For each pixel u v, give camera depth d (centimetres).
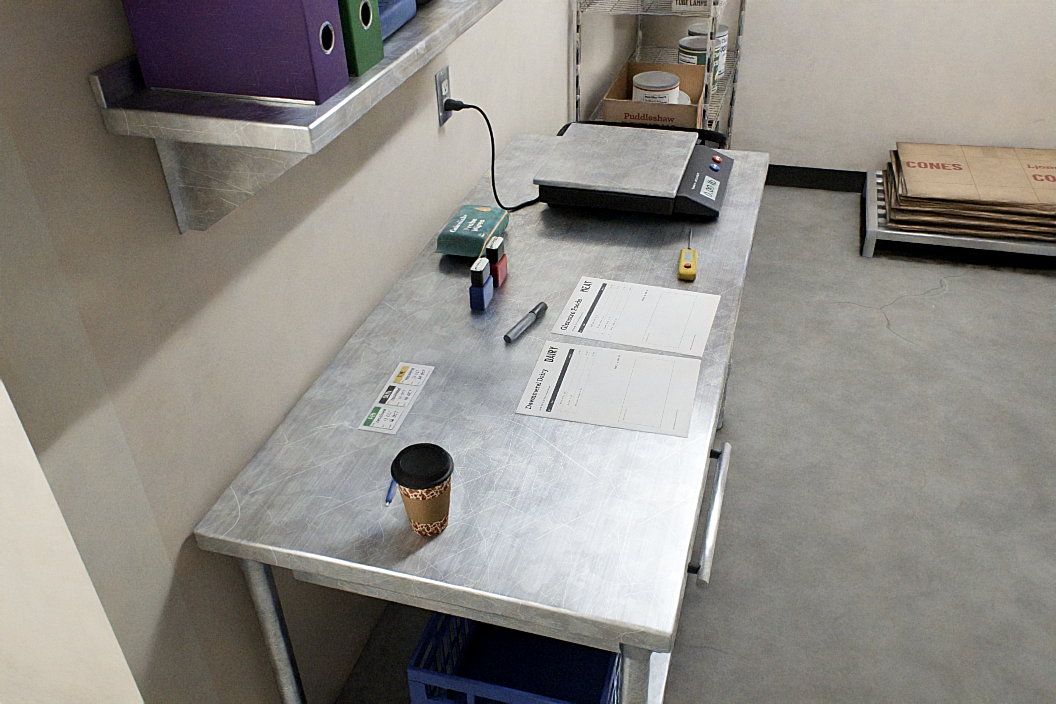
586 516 128.0
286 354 148.8
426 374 156.9
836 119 399.6
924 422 279.7
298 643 168.5
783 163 417.1
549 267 187.1
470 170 221.5
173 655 130.8
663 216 204.8
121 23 103.5
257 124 96.6
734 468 264.8
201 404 128.2
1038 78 369.0
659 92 301.7
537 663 181.1
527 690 176.1
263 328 140.9
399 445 141.8
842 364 305.7
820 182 416.6
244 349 136.7
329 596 178.5
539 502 130.5
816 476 261.1
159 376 118.5
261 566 134.6
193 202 116.5
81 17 97.9
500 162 232.7
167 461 122.7
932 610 221.7
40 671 129.4
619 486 132.8
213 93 103.2
